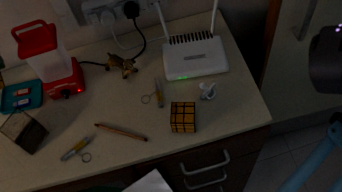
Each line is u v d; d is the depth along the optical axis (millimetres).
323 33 278
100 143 792
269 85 1137
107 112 834
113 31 948
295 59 1019
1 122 853
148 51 920
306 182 1492
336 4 815
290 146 1594
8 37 846
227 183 1204
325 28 281
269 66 1025
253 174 1545
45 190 773
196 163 877
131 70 893
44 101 872
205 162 892
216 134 772
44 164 777
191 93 837
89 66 916
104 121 822
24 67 943
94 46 952
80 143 782
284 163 1554
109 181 818
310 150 1570
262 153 1594
